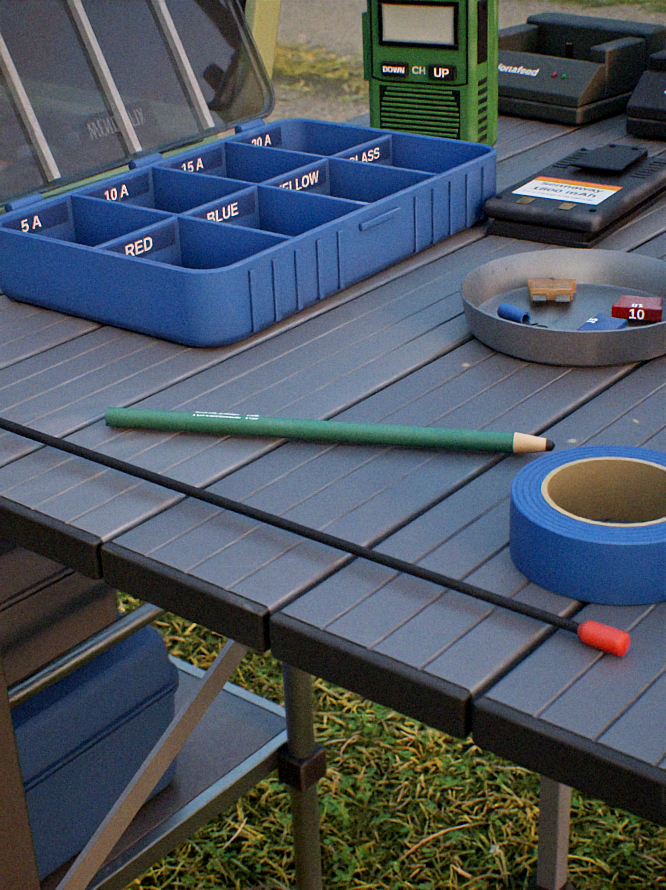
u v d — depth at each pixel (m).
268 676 1.609
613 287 0.595
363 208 0.601
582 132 0.832
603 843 1.347
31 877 0.719
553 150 0.799
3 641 0.983
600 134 0.827
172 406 0.511
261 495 0.449
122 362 0.549
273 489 0.452
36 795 1.000
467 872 1.320
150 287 0.555
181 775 1.146
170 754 0.827
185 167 0.695
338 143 0.738
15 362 0.556
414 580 0.400
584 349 0.520
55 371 0.543
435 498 0.445
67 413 0.509
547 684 0.355
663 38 0.875
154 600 0.417
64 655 0.934
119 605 1.753
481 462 0.463
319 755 1.176
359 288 0.612
